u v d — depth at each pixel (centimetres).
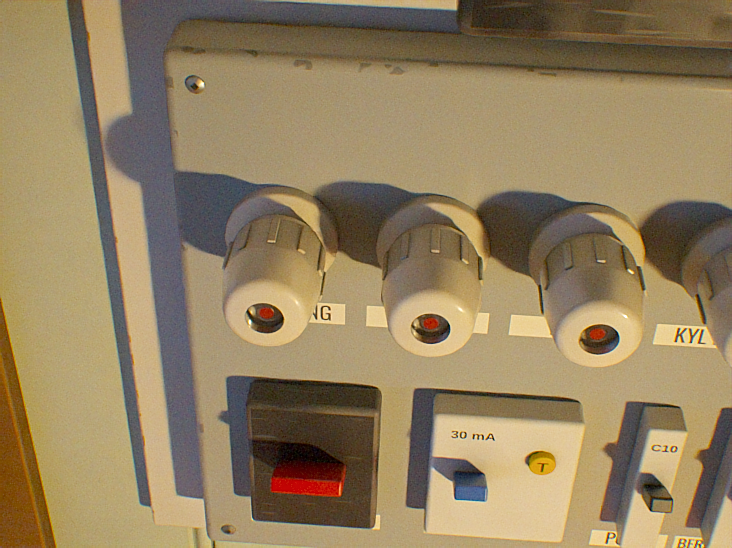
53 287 57.4
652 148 44.3
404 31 45.2
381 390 53.3
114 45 47.0
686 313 49.2
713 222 46.1
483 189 46.0
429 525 56.3
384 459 56.2
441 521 56.0
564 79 42.8
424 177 45.9
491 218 46.8
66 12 48.0
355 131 44.8
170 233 52.8
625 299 42.4
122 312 58.1
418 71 43.0
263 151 45.7
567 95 43.1
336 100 44.0
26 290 57.7
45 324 59.0
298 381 53.4
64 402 62.5
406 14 45.2
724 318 43.0
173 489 63.8
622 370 51.5
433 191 46.2
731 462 52.6
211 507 59.4
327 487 51.6
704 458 54.5
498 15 37.0
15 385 60.9
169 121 45.3
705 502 56.4
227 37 44.3
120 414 62.7
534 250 46.8
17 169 53.1
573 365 51.5
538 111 43.6
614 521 57.8
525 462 53.0
